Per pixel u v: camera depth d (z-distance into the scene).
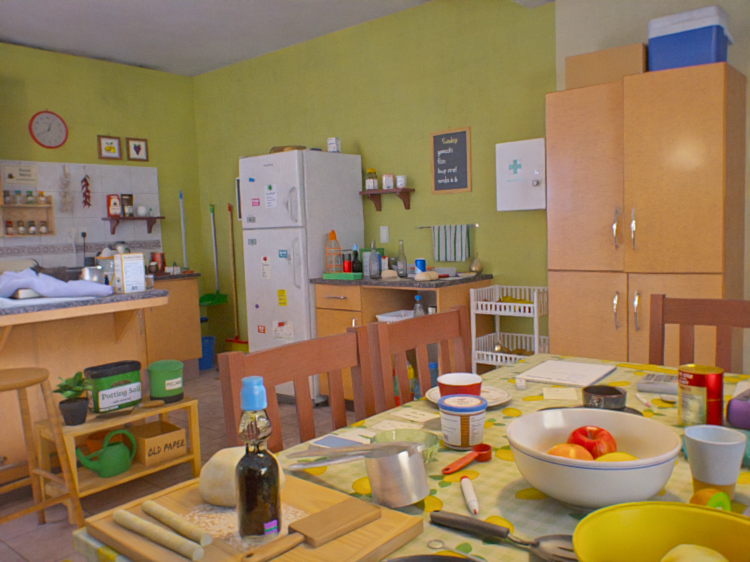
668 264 2.792
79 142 4.963
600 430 0.970
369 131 4.432
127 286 3.021
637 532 0.677
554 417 1.043
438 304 3.495
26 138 4.669
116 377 2.898
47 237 4.793
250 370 1.299
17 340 2.861
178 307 5.009
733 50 2.961
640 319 2.934
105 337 3.171
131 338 3.276
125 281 3.011
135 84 5.302
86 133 5.002
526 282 3.754
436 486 1.000
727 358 1.869
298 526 0.820
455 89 3.952
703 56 2.764
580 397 1.472
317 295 4.081
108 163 5.144
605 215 2.996
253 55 5.094
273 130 5.076
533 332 3.754
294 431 3.715
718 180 2.670
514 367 1.801
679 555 0.584
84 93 4.982
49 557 2.349
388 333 1.622
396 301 4.099
